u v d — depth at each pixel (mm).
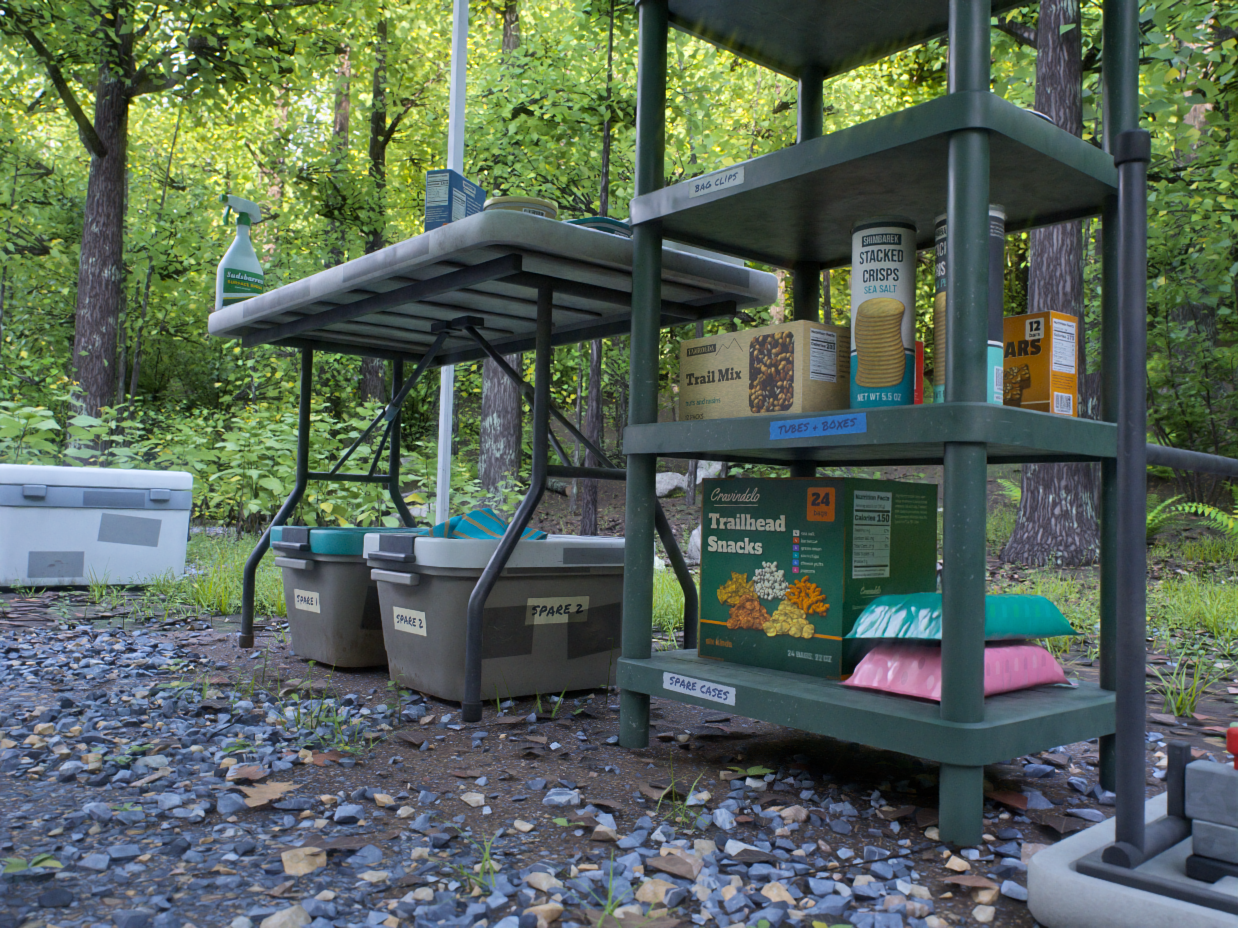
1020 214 1385
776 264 1665
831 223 1454
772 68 1677
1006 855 1023
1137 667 847
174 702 1629
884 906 881
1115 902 776
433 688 1739
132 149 19290
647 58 1461
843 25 1544
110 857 944
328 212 16162
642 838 1035
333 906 831
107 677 1888
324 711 1530
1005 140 1091
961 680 1034
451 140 2873
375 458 2409
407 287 1768
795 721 1181
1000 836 1083
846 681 1232
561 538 2101
